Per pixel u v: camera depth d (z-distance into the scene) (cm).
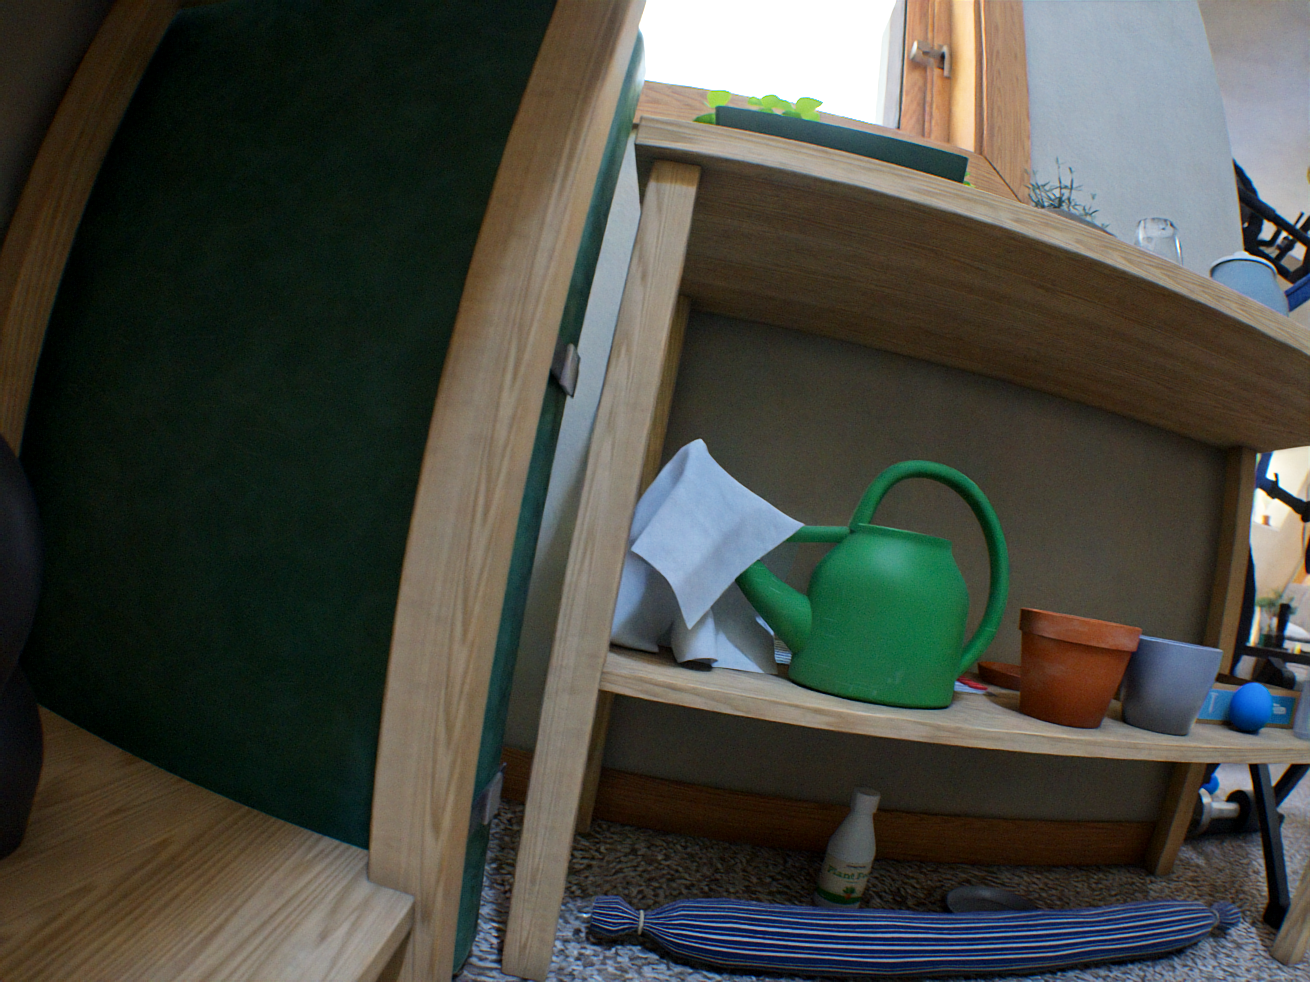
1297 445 82.5
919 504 99.2
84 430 40.9
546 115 33.8
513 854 80.0
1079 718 60.4
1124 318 64.8
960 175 57.7
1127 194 101.3
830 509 99.2
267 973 21.8
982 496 65.9
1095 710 60.2
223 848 30.0
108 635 40.3
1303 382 61.3
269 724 40.0
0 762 19.0
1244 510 92.1
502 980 53.4
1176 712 60.2
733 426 99.8
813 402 99.9
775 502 99.3
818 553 99.0
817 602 64.6
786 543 69.0
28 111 33.3
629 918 62.9
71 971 15.9
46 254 35.9
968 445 99.5
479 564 32.8
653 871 83.1
